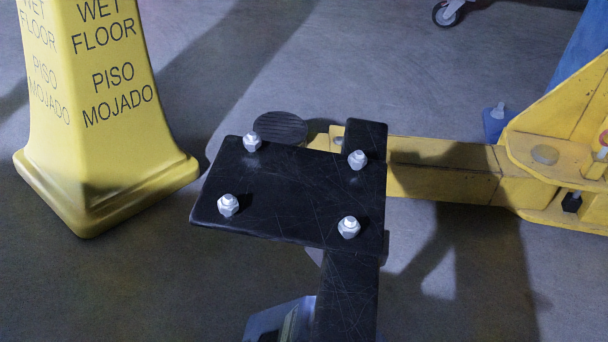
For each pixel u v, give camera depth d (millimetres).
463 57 1811
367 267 454
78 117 969
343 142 586
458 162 1148
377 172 540
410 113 1524
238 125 1403
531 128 1217
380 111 1517
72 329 921
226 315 972
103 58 952
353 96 1562
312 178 524
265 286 1028
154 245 1077
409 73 1694
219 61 1637
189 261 1055
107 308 959
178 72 1568
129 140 1076
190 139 1340
